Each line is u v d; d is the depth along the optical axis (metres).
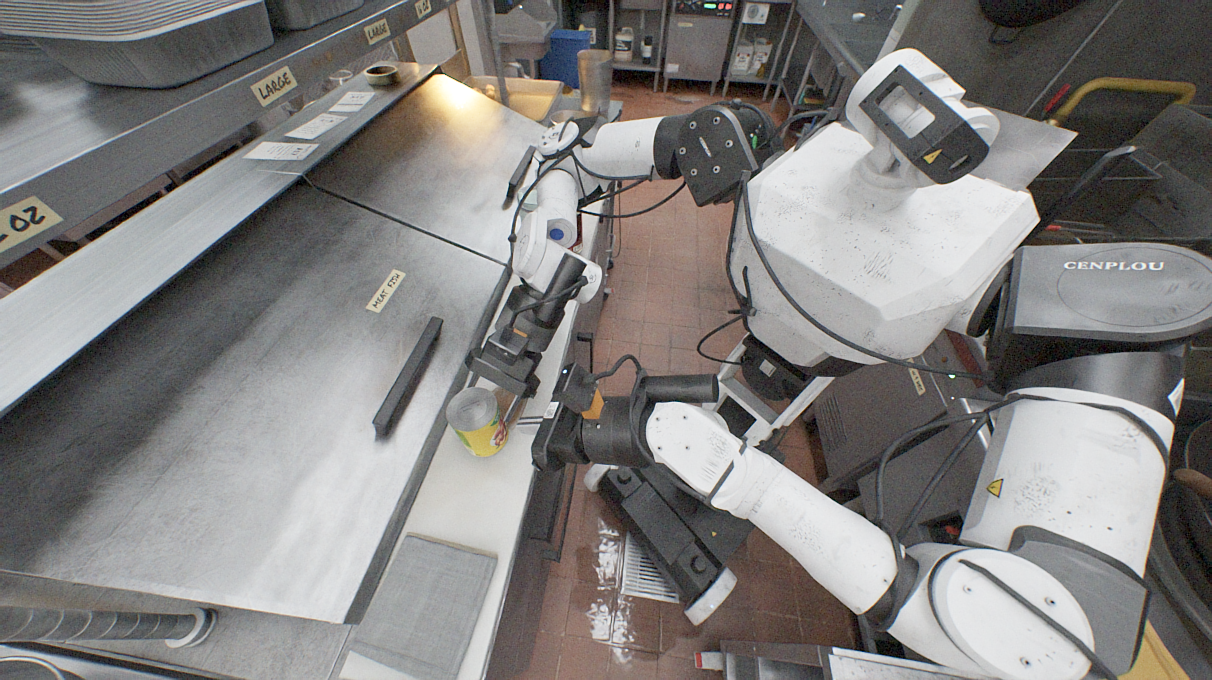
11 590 0.517
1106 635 0.237
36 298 0.542
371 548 0.514
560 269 0.494
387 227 0.805
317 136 0.868
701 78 3.996
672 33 3.737
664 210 2.748
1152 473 0.268
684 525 1.260
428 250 0.816
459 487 0.596
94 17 0.347
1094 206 1.162
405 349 0.680
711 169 0.508
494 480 0.603
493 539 0.551
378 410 0.568
